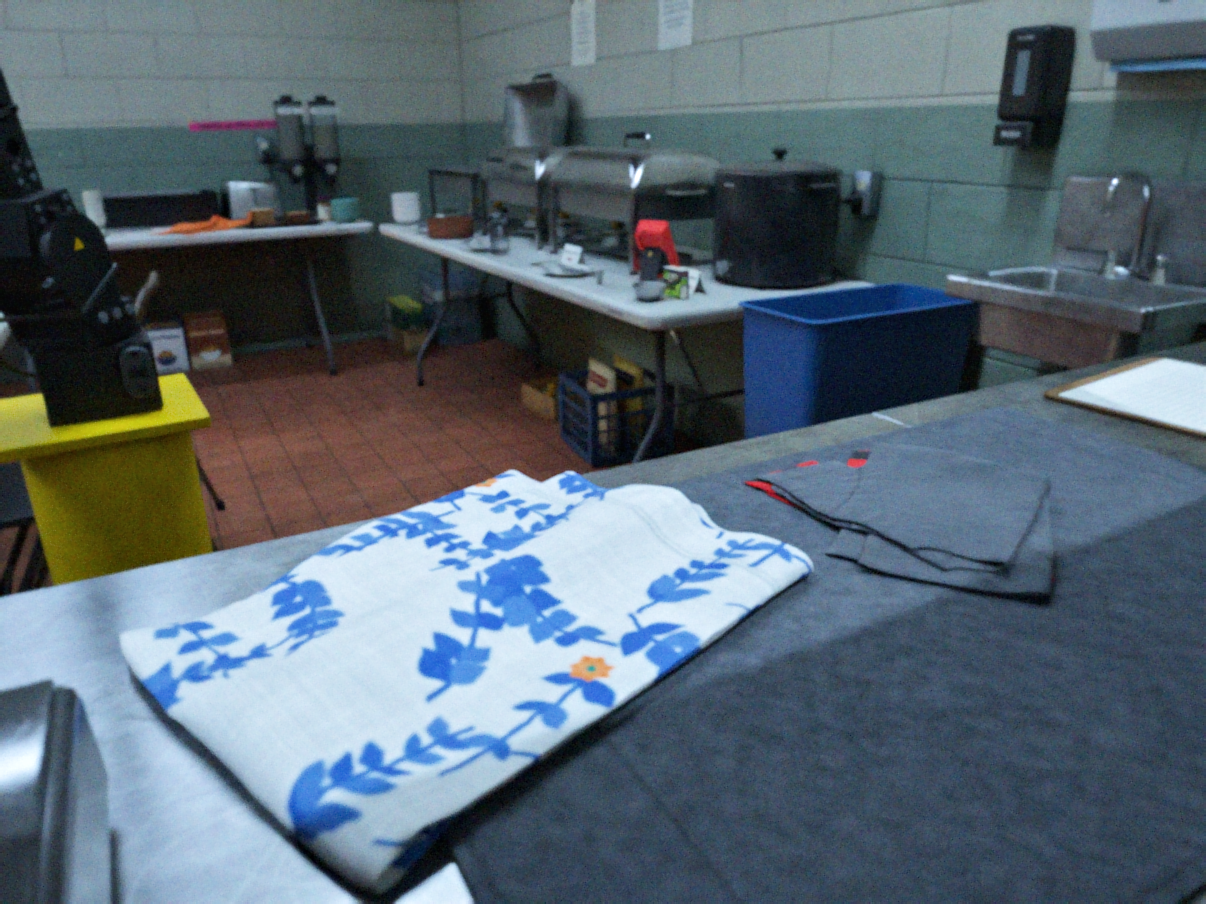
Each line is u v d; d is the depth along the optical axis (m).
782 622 0.405
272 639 0.385
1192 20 1.424
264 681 0.331
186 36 4.064
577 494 0.527
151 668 0.358
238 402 3.807
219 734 0.314
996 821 0.286
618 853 0.275
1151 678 0.359
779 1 2.466
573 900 0.258
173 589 0.446
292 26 4.271
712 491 0.553
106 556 0.784
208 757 0.325
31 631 0.408
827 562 0.461
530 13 3.879
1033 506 0.486
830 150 2.397
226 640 0.384
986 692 0.352
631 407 3.072
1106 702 0.345
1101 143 1.725
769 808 0.293
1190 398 0.737
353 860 0.263
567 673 0.354
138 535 0.791
